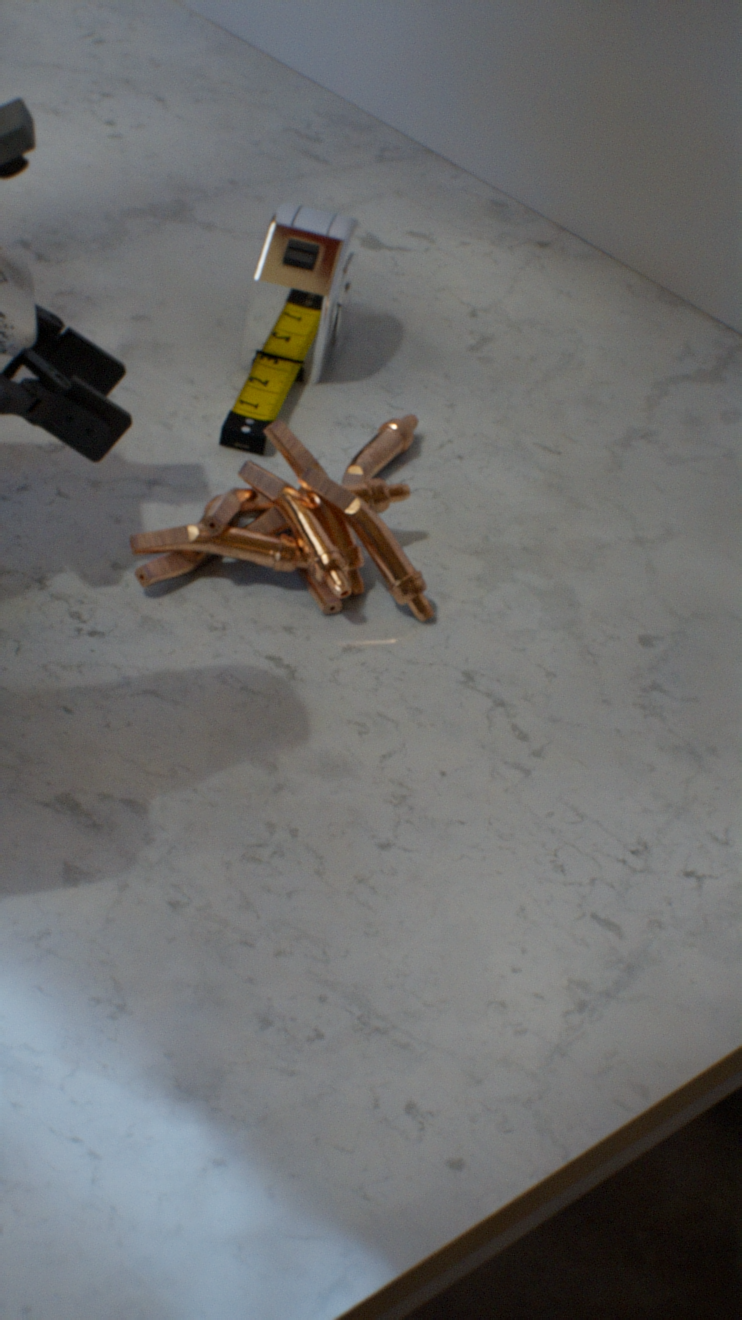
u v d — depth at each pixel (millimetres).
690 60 1957
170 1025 1450
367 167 2110
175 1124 1401
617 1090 1457
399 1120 1422
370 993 1485
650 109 1993
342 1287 1339
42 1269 1323
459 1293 2501
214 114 2139
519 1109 1438
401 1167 1400
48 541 1730
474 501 1817
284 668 1671
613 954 1530
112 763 1590
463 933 1527
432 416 1881
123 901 1511
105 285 1946
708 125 1965
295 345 1877
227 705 1640
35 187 2029
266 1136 1403
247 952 1496
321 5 2164
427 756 1630
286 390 1859
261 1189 1378
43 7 2231
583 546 1797
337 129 2146
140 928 1498
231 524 1747
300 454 1725
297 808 1583
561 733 1660
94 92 2141
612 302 2015
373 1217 1374
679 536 1819
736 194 1969
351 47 2158
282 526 1733
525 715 1668
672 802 1628
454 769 1624
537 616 1738
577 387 1929
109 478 1785
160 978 1473
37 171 2045
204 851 1548
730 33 1927
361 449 1816
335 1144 1405
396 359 1925
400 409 1882
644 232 2033
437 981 1498
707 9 1933
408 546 1773
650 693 1698
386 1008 1479
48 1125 1389
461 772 1623
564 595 1757
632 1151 1490
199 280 1966
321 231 1867
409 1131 1418
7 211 2000
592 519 1820
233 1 2224
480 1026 1478
